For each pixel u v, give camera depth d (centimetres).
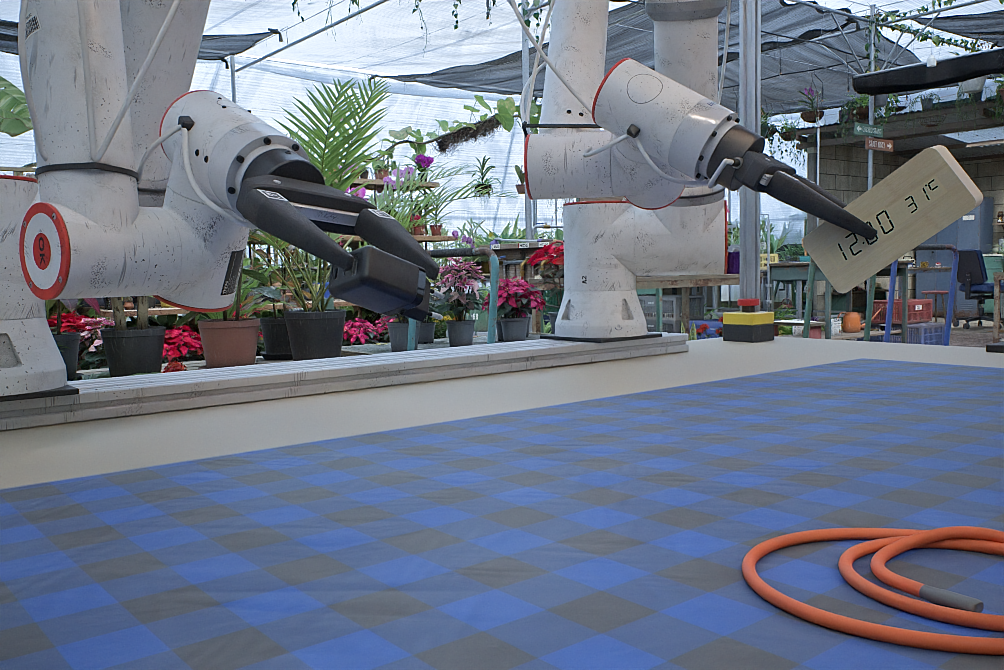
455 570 44.8
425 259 68.2
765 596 39.5
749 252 180.1
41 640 37.2
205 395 101.4
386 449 75.1
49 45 73.0
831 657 34.1
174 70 92.5
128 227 76.0
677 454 70.8
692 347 160.5
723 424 83.4
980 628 36.2
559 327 145.2
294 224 63.6
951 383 107.3
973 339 958.3
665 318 832.8
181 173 79.6
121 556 48.1
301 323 342.4
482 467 67.6
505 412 92.9
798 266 707.6
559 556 46.6
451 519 53.9
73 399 92.2
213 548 49.2
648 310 887.4
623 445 74.7
